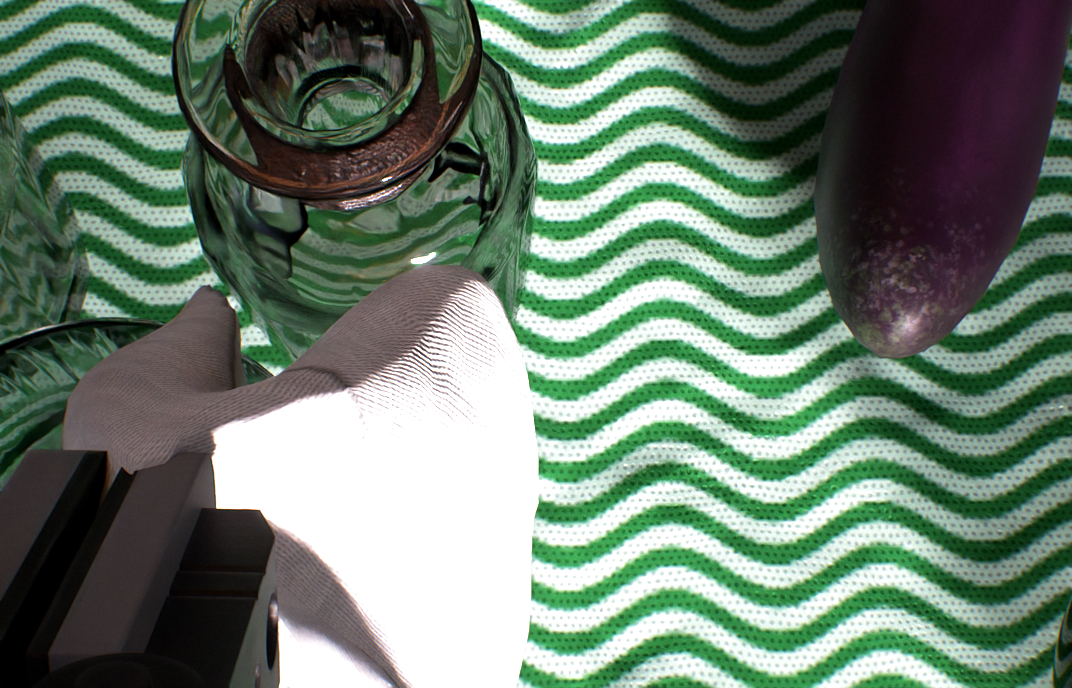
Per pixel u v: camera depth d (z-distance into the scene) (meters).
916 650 0.403
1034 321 0.422
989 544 0.409
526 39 0.442
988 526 0.410
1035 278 0.425
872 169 0.384
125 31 0.444
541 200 0.432
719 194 0.431
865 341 0.380
